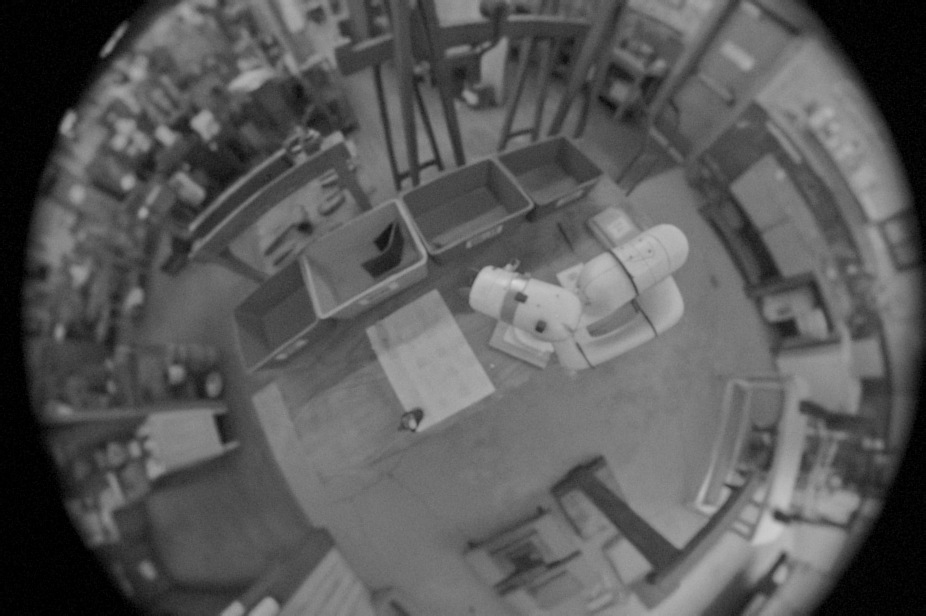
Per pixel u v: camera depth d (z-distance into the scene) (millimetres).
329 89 1607
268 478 1267
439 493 1320
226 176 2026
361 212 902
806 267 924
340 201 900
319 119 2185
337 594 831
